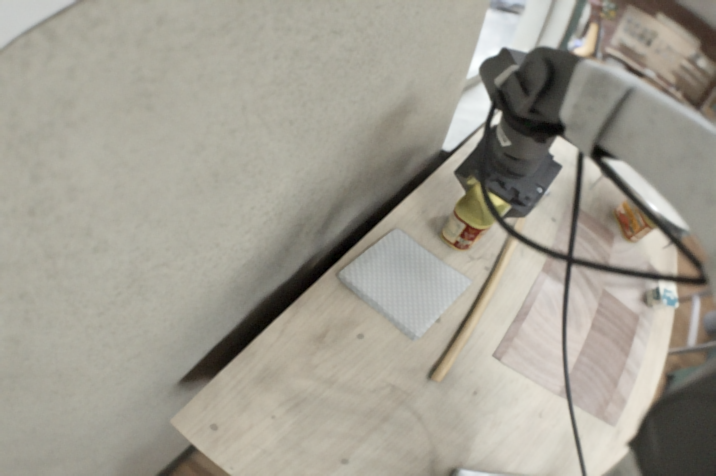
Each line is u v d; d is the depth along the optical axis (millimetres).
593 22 815
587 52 1016
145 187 166
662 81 2311
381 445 277
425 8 234
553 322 360
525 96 158
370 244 418
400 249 402
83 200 126
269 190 291
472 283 392
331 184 389
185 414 278
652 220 95
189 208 216
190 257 254
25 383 112
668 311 365
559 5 949
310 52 192
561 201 487
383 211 666
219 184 228
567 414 287
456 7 269
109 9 57
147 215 182
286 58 180
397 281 384
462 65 431
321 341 345
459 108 829
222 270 314
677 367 902
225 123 187
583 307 372
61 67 61
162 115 140
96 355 196
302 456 265
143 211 176
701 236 63
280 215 341
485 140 193
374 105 328
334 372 325
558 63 124
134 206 167
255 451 263
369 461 265
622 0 1584
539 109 160
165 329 282
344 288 382
